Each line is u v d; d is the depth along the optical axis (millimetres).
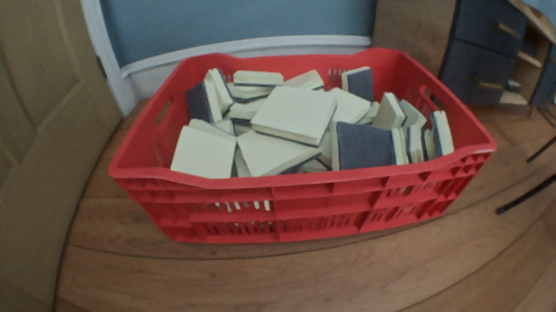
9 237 136
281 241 364
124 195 446
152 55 686
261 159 318
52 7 240
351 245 365
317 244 371
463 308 232
